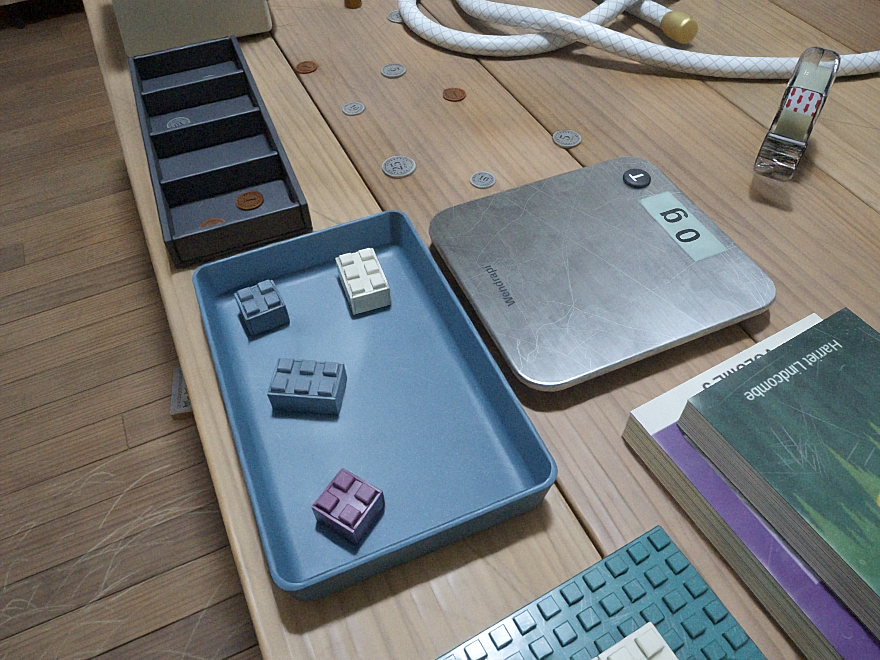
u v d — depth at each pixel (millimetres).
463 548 307
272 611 291
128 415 1235
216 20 584
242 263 392
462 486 323
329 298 402
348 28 619
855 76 552
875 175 470
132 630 994
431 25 584
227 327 389
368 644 282
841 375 309
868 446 286
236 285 401
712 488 298
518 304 376
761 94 537
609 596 285
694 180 469
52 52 2099
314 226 447
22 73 2023
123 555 1067
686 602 283
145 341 1345
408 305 397
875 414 296
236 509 322
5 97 1939
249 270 397
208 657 968
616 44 548
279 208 423
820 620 261
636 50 546
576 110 526
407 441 340
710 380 335
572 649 275
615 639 277
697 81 550
